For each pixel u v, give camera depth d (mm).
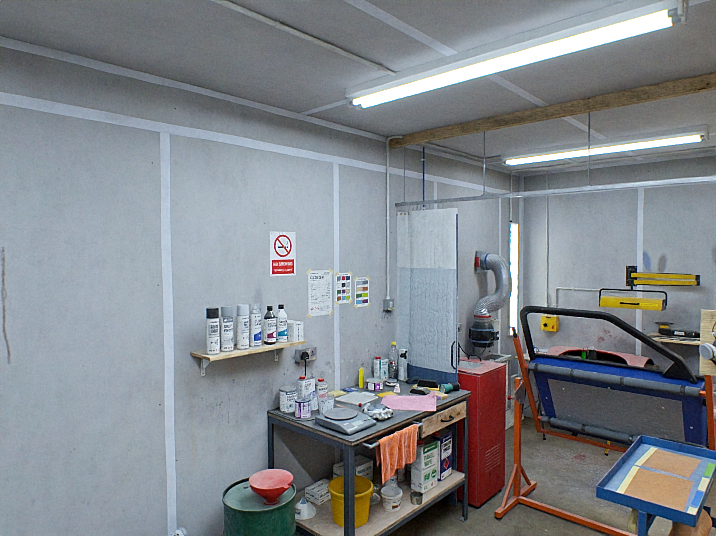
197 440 2585
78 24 1833
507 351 5261
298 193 3067
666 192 4473
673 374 2828
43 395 2052
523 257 5428
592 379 3092
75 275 2136
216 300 2655
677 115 3095
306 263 3127
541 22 1839
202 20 1816
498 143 3921
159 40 1984
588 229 4951
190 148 2526
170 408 2471
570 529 3212
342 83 2513
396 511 2865
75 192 2130
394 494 2967
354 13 1770
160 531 2441
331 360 3308
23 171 1984
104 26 1853
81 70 2135
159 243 2414
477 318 4524
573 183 5040
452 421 3149
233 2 1686
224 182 2677
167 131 2431
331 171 3275
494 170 4966
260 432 2886
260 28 1886
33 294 2019
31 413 2020
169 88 2435
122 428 2297
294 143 3035
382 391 3319
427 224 3565
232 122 2706
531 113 2961
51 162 2058
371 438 2585
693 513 1690
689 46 2043
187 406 2540
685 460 2123
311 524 2729
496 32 1925
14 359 1973
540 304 5310
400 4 1706
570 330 5098
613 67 2288
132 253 2318
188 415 2545
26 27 1850
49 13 1744
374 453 3659
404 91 2427
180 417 2512
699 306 4321
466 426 3313
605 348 4868
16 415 1980
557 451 4482
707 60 2193
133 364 2331
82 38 1955
